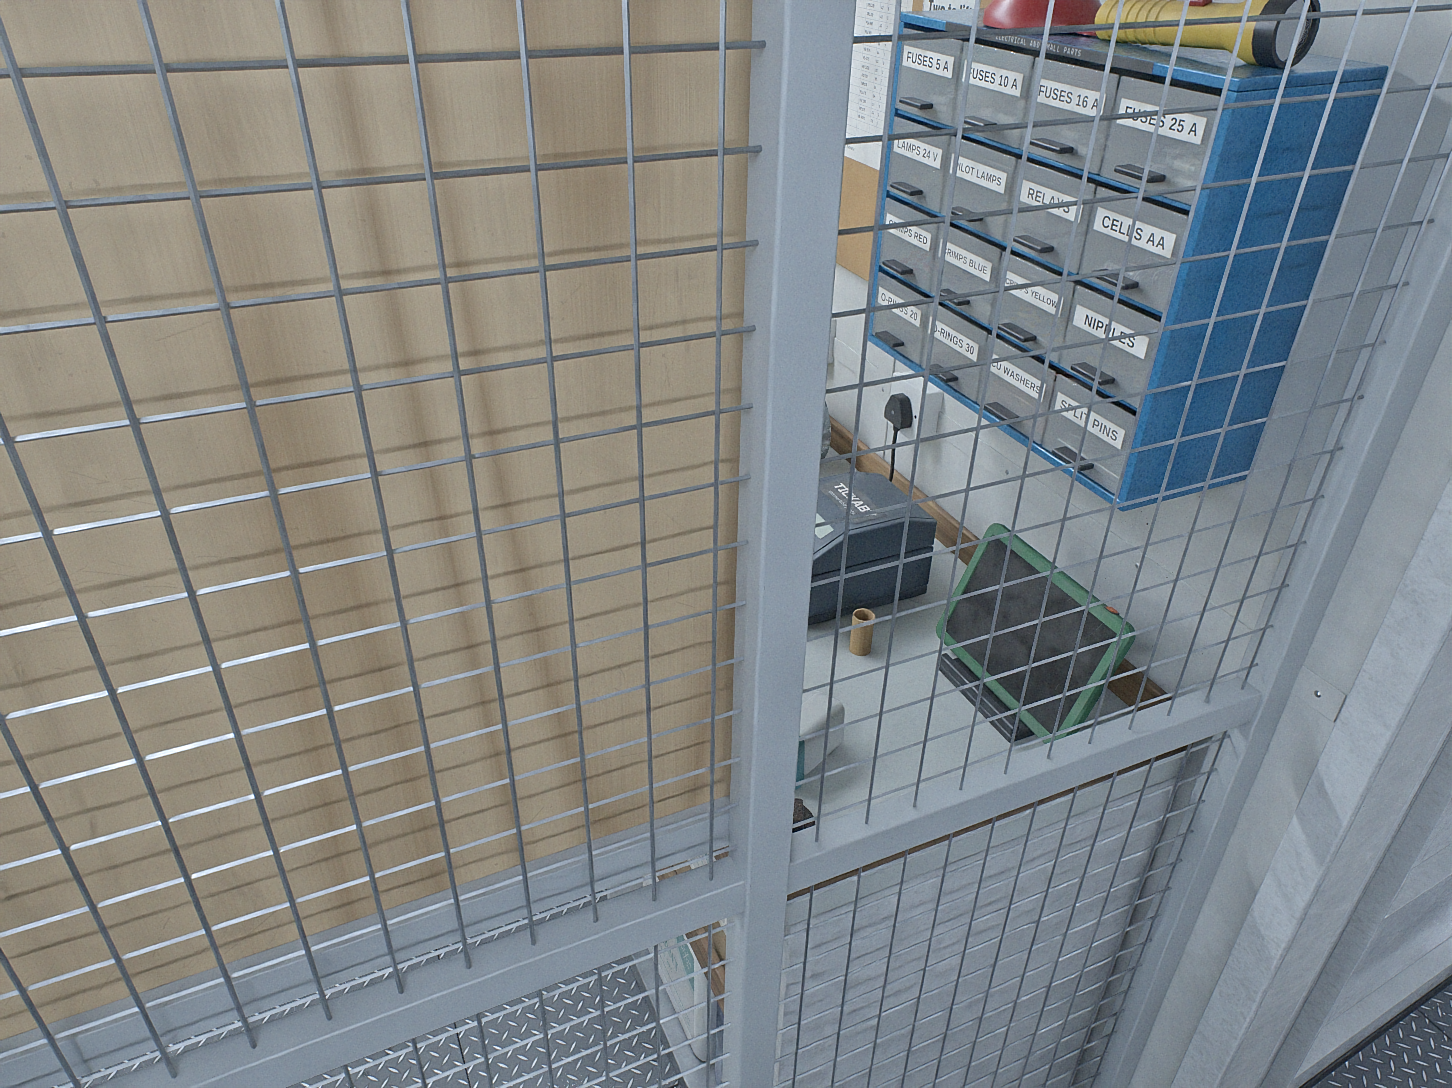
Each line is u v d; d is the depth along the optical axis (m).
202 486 0.551
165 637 0.585
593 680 0.738
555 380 0.605
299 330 0.531
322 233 0.474
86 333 0.492
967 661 1.302
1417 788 1.065
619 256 0.543
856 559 1.363
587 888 0.822
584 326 0.596
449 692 0.689
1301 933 1.142
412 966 1.938
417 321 0.554
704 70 0.550
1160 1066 1.403
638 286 0.597
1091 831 1.204
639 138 0.554
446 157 0.518
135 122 0.458
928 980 1.222
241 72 0.465
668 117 0.555
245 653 0.611
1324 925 1.160
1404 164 0.757
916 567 1.420
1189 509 1.144
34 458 0.510
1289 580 0.999
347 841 0.718
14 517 0.520
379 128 0.499
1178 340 0.912
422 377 0.531
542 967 0.793
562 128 0.535
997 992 1.317
